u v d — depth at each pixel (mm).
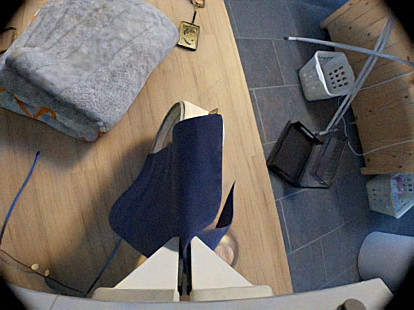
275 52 1578
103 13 234
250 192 339
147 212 166
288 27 1663
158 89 309
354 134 1780
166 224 129
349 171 1706
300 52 1670
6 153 235
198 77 332
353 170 1728
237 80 355
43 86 198
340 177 1660
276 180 1448
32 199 240
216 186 93
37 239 236
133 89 251
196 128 103
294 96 1587
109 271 260
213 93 337
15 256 224
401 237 1452
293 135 1505
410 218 2021
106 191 271
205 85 334
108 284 258
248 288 68
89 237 258
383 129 1503
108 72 230
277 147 1436
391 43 1276
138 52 248
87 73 222
